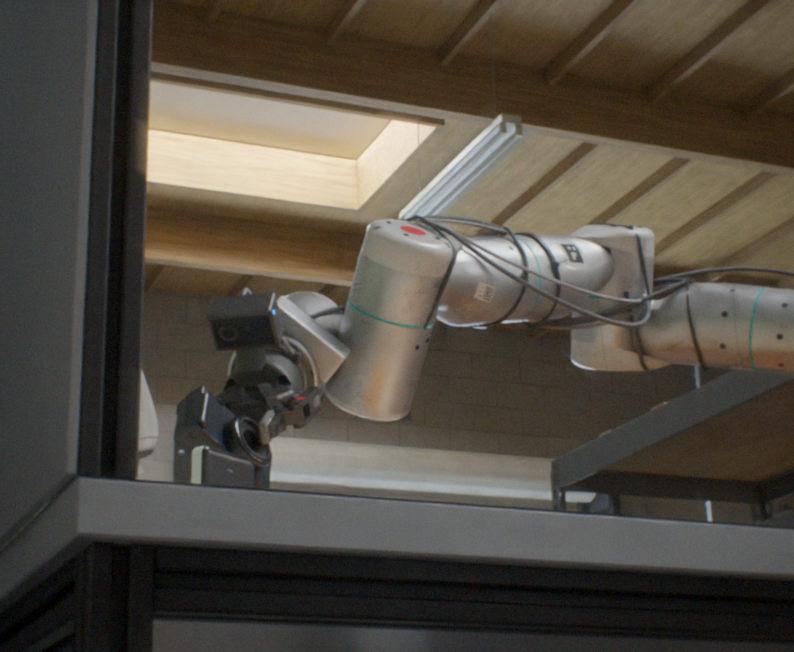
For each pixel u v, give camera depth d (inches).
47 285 33.24
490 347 474.32
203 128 365.54
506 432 467.36
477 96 312.41
